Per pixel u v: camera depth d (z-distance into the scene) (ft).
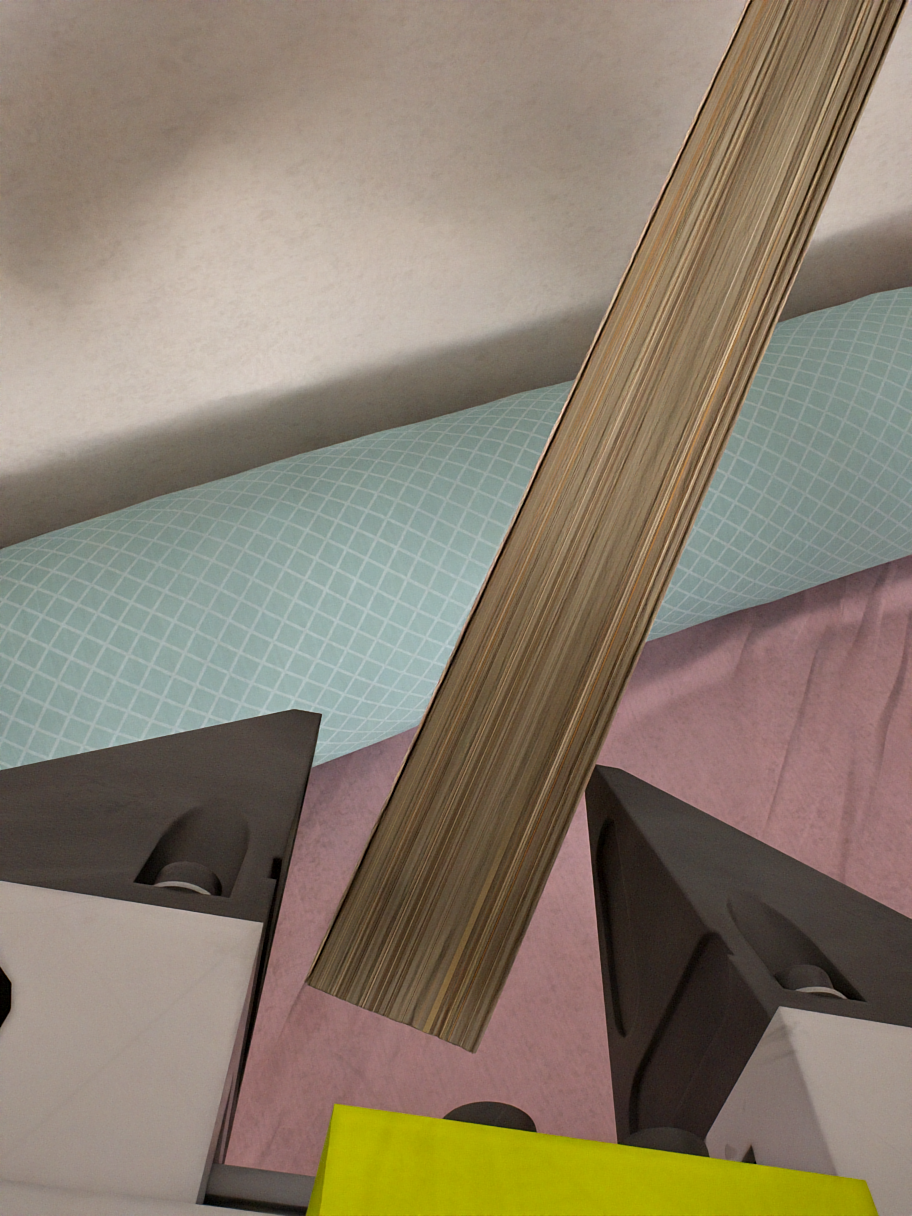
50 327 1.511
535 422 1.554
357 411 1.832
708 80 1.595
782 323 1.739
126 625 1.371
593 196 1.676
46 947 0.209
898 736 1.640
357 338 1.717
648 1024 0.324
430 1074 1.365
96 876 0.243
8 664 1.343
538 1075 1.352
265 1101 1.364
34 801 0.281
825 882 0.355
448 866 0.381
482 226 1.644
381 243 1.602
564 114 1.552
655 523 0.413
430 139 1.505
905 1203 0.201
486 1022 0.373
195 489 1.556
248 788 0.327
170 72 1.315
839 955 0.291
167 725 1.379
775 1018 0.241
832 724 1.667
